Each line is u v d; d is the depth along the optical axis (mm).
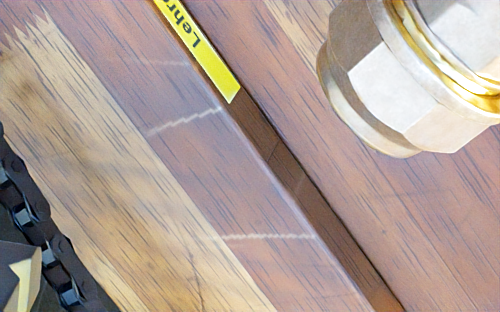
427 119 221
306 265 290
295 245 288
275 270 295
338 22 230
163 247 304
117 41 270
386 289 305
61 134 293
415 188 287
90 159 295
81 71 279
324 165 292
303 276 293
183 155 283
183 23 272
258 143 278
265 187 280
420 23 215
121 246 309
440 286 302
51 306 299
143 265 310
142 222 301
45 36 277
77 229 311
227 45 281
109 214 304
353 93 226
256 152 276
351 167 290
